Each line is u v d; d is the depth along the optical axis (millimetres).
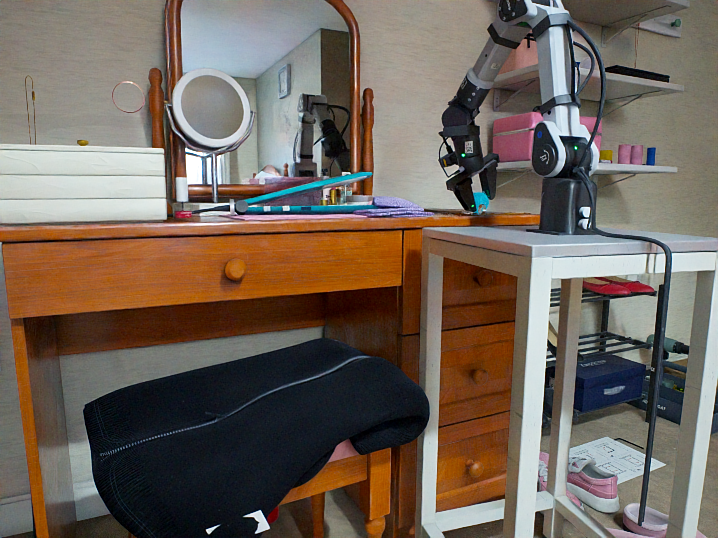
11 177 739
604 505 1292
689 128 2078
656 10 1612
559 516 1152
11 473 1189
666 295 684
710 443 1652
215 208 987
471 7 1549
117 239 804
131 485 650
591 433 1733
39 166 754
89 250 789
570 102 820
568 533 1217
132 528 645
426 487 1035
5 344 1148
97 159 789
